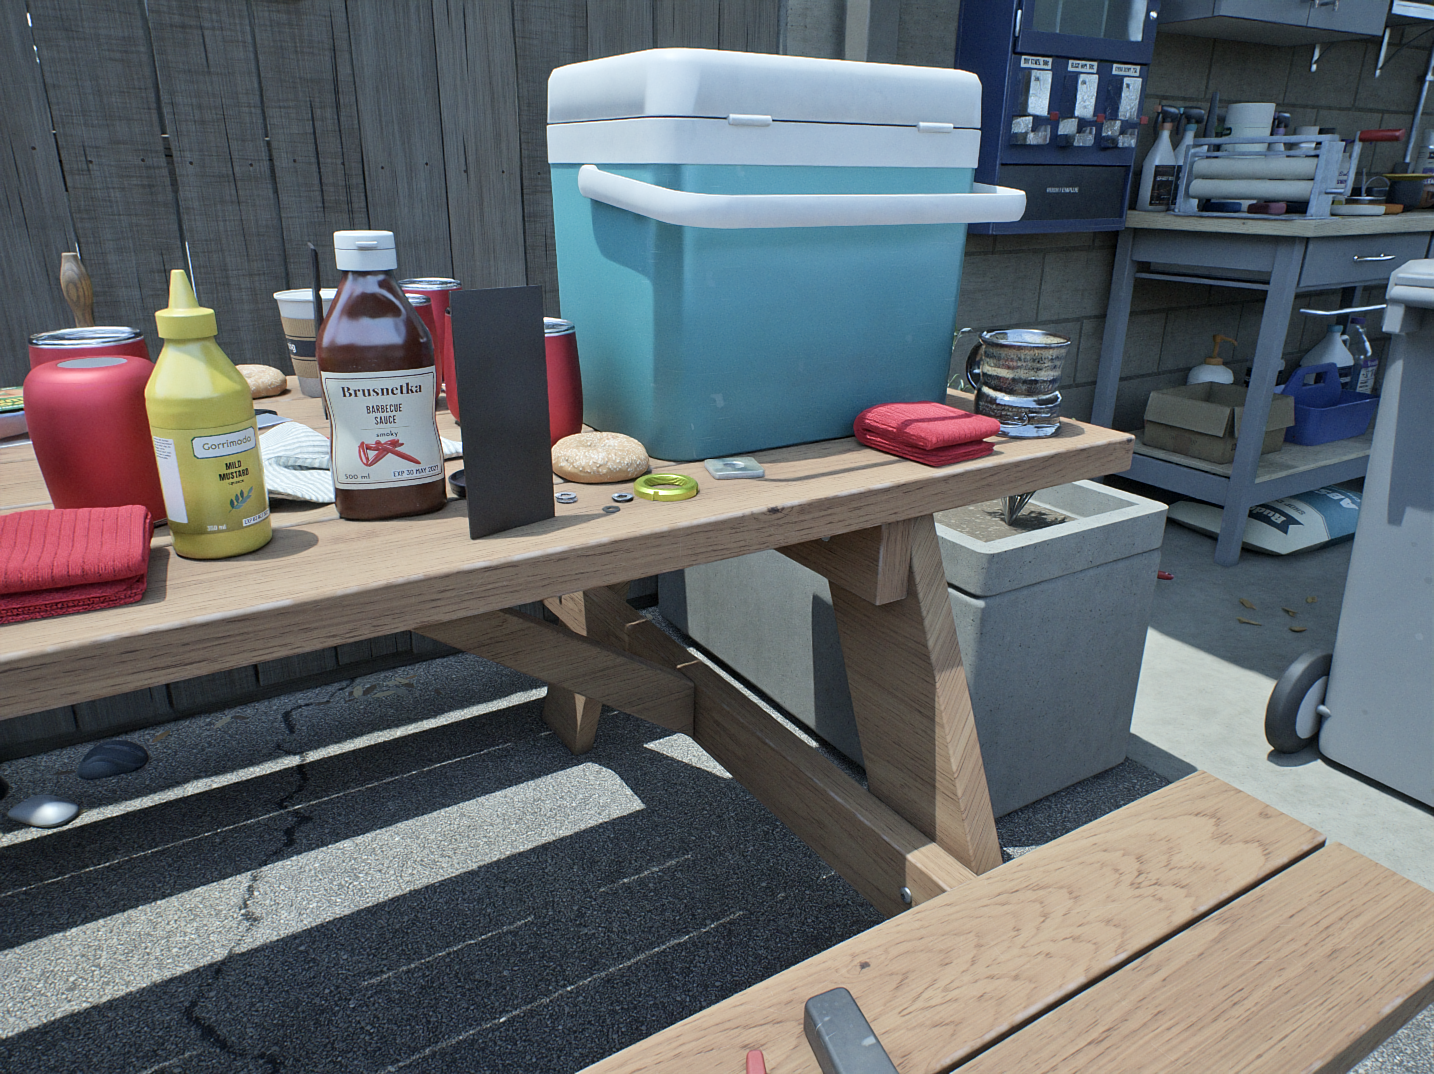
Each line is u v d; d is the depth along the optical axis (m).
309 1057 1.179
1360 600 1.674
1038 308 2.784
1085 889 0.836
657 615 2.346
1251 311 3.332
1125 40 2.391
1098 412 2.937
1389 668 1.656
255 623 0.594
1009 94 2.266
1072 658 1.557
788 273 0.884
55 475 0.680
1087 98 2.336
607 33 1.916
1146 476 2.848
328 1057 1.179
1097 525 1.492
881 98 0.880
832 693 1.745
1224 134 2.768
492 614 1.060
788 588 1.808
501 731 1.856
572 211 0.946
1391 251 2.626
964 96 0.929
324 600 0.612
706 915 1.405
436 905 1.419
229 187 1.659
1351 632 1.697
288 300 1.077
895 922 0.796
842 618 1.019
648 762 1.764
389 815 1.614
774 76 0.819
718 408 0.890
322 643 0.619
